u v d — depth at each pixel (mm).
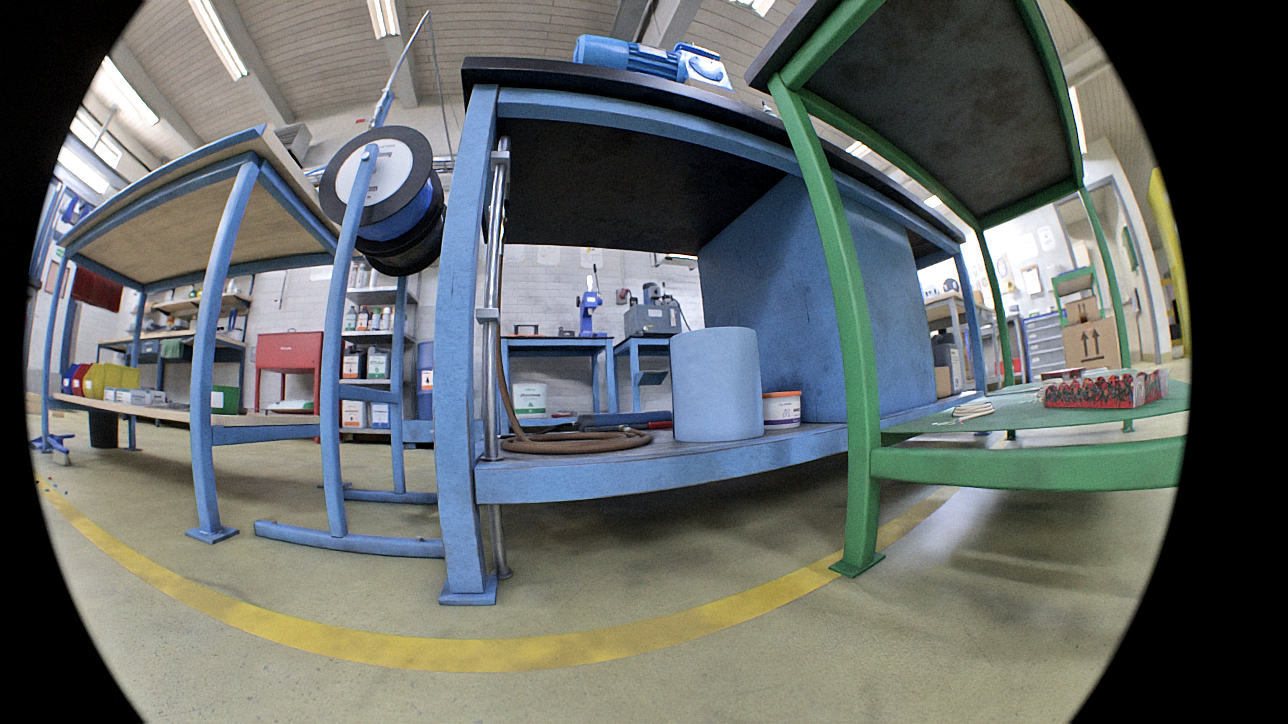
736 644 270
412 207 675
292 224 746
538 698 208
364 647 228
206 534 298
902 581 283
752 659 240
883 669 162
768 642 261
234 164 392
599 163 775
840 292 420
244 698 81
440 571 453
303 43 1651
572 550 575
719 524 658
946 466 255
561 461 476
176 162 284
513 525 712
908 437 427
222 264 391
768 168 767
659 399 3253
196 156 317
